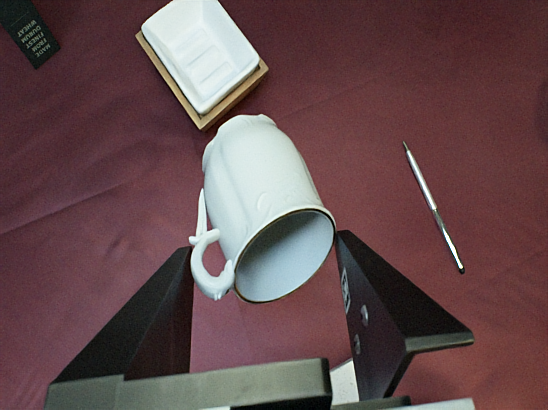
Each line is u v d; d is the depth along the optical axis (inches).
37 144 17.05
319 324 15.69
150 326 4.73
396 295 4.95
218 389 3.60
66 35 18.71
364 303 5.69
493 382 15.51
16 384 14.36
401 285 5.22
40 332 14.91
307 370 3.69
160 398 3.56
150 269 15.86
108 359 4.11
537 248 17.24
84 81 18.08
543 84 19.77
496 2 21.09
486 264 16.87
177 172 17.12
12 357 14.60
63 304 15.25
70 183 16.66
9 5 15.49
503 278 16.75
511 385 15.52
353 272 6.32
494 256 17.00
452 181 17.89
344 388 14.63
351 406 4.43
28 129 17.22
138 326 4.72
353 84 19.01
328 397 3.67
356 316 6.29
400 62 19.57
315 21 19.93
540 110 19.31
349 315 6.87
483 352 15.81
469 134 18.65
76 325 15.07
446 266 16.73
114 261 15.85
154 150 17.34
